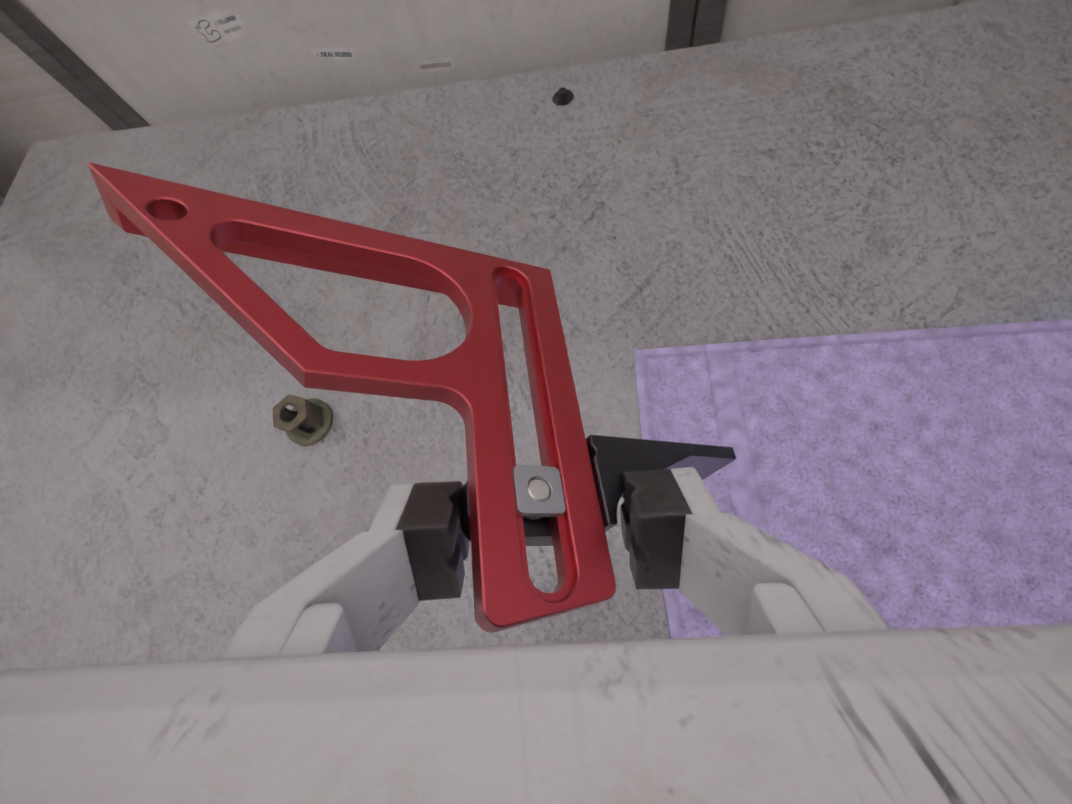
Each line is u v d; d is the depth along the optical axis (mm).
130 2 668
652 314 418
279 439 442
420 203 509
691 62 508
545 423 100
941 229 399
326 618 64
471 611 362
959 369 356
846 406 361
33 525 457
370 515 402
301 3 662
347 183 537
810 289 401
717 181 453
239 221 97
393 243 110
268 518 417
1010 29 452
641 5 654
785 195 435
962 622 305
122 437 474
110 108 826
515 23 679
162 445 462
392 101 570
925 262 392
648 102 500
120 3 670
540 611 76
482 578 75
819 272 405
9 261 592
